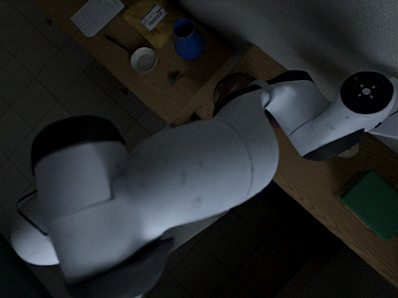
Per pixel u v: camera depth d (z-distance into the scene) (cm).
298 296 138.5
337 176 73.9
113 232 23.9
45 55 200.6
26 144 194.7
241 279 161.3
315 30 55.4
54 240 24.6
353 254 126.1
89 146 25.8
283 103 45.3
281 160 76.8
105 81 190.2
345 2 43.9
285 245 159.5
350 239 71.6
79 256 23.4
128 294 23.8
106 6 105.2
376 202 64.5
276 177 76.5
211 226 167.6
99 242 23.5
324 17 50.3
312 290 132.0
